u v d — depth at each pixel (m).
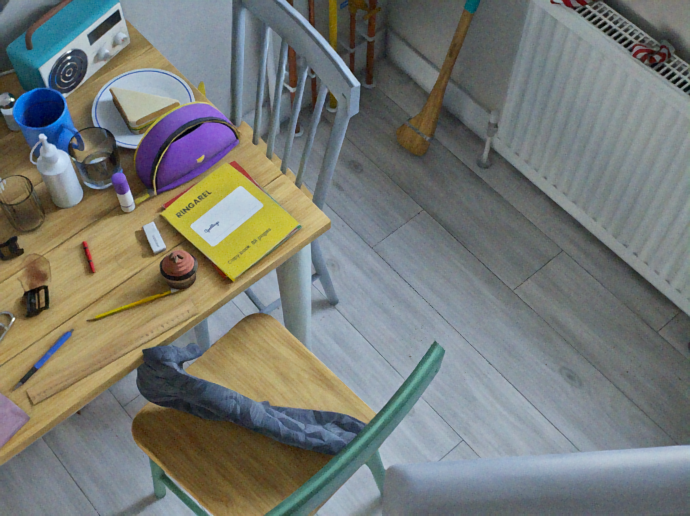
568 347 2.465
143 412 1.909
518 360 2.447
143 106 1.851
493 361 2.447
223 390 1.715
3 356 1.647
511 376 2.426
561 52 2.142
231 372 1.950
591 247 2.613
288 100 2.768
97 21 1.862
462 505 1.109
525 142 2.460
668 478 1.117
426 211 2.676
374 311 2.520
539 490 1.113
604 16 2.051
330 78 1.848
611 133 2.168
